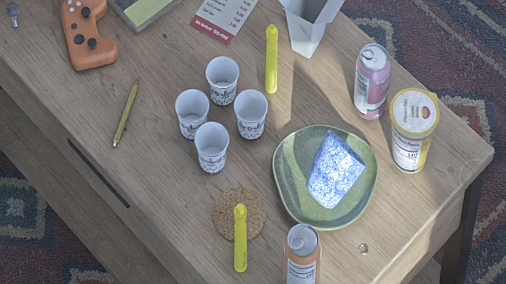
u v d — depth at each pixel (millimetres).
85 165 2629
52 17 2697
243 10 2708
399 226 2433
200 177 2488
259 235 2420
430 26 3293
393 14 3313
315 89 2602
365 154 2504
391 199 2465
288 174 2482
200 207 2452
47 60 2636
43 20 2692
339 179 2383
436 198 2467
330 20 2538
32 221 2977
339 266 2386
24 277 2900
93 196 2891
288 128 2551
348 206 2444
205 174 2492
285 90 2600
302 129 2529
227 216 2434
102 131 2544
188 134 2520
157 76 2617
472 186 2545
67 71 2622
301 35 2604
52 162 2939
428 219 2442
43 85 2603
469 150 2526
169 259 2519
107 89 2598
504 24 3298
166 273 2789
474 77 3208
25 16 2698
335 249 2406
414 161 2467
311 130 2532
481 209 3003
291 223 2435
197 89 2600
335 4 2568
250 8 2712
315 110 2575
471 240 2687
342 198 2454
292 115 2568
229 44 2660
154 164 2503
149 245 2563
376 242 2414
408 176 2493
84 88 2599
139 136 2538
